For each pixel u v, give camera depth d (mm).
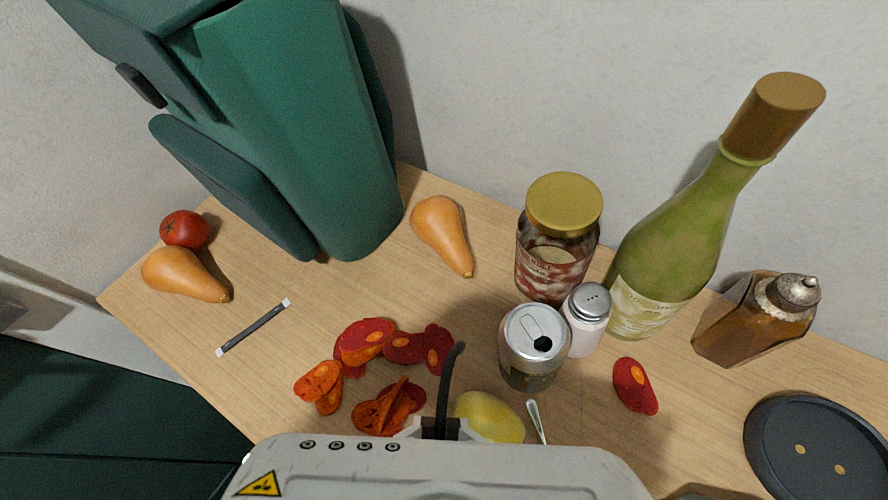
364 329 455
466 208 562
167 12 243
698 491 362
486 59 397
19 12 407
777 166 320
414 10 399
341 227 464
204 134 424
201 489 989
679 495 363
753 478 363
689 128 336
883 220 309
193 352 499
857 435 362
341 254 516
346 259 529
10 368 536
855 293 374
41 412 593
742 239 396
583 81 357
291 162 362
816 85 196
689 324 440
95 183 522
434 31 406
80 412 643
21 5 406
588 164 433
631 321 388
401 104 536
